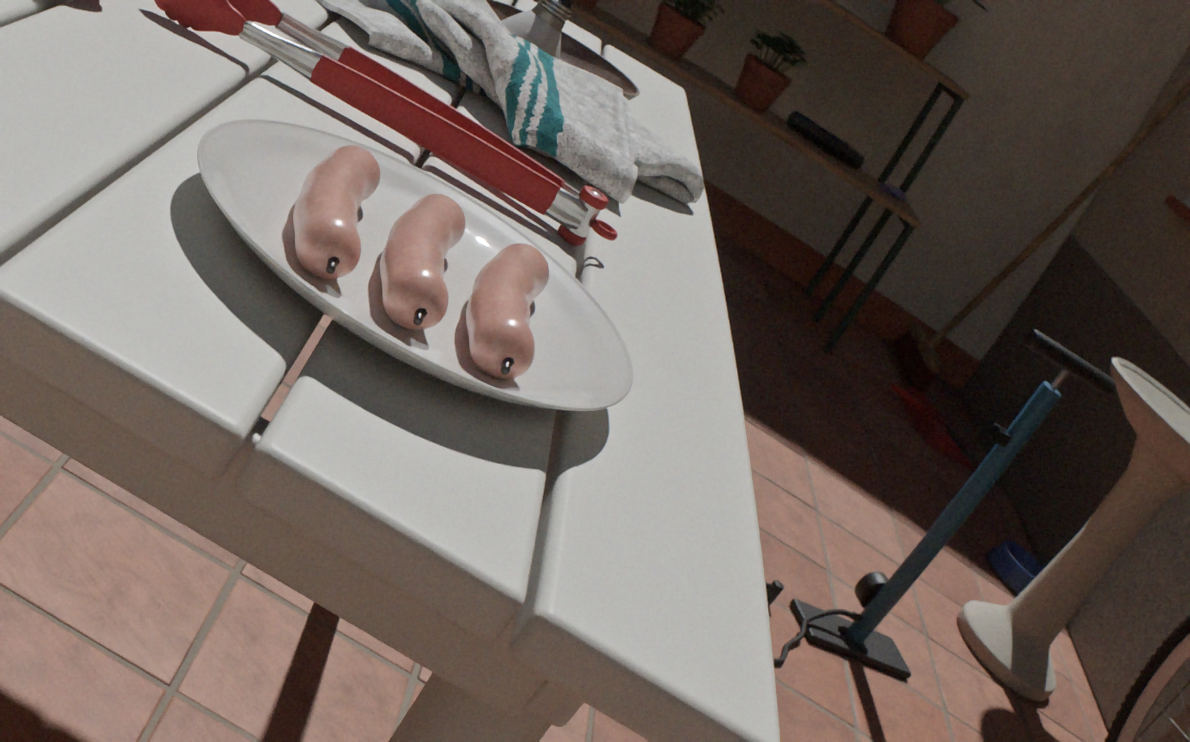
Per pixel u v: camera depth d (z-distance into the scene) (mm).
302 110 700
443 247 541
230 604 1584
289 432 429
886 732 1946
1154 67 3224
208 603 1569
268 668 1517
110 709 1372
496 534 429
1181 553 2337
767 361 3164
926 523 2765
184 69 678
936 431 3222
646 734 406
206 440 423
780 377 3105
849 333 3750
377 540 414
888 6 3508
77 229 485
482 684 466
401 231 534
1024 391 3399
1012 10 3354
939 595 2473
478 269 593
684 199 888
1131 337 2919
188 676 1457
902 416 3333
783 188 3849
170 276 484
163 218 521
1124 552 2558
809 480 2653
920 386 3585
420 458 449
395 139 725
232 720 1427
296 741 1437
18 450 1665
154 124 598
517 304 510
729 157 3880
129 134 577
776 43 3244
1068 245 3492
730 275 3638
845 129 3702
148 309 458
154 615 1516
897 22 3313
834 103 3686
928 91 3553
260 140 586
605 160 796
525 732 486
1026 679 2252
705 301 732
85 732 1333
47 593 1477
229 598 1592
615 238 696
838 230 3827
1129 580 2490
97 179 534
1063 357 1793
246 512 474
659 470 520
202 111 659
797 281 3933
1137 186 3200
